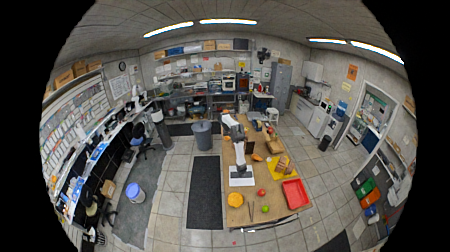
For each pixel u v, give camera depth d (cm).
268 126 159.9
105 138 138.9
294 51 270.1
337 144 227.5
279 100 345.7
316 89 292.3
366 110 252.6
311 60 275.2
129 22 59.9
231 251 100.2
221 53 279.5
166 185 178.0
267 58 274.1
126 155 211.4
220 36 244.9
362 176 116.6
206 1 73.2
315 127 271.9
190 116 371.8
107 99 152.6
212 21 146.6
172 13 88.1
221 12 113.4
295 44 253.4
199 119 354.8
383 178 64.8
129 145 244.6
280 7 74.0
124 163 204.4
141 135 200.7
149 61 257.4
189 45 252.3
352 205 109.3
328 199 139.7
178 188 176.1
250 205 78.4
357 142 229.8
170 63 278.0
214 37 245.5
